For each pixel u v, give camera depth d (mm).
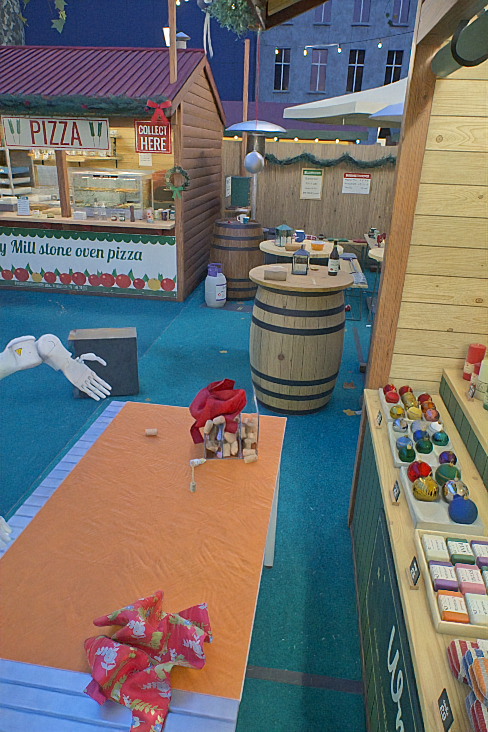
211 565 1357
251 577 1324
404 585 1282
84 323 5496
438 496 1574
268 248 4152
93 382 1839
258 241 6276
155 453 1839
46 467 3053
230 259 6228
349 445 3399
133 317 5743
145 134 5675
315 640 2038
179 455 1833
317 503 2829
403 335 2257
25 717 984
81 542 1418
